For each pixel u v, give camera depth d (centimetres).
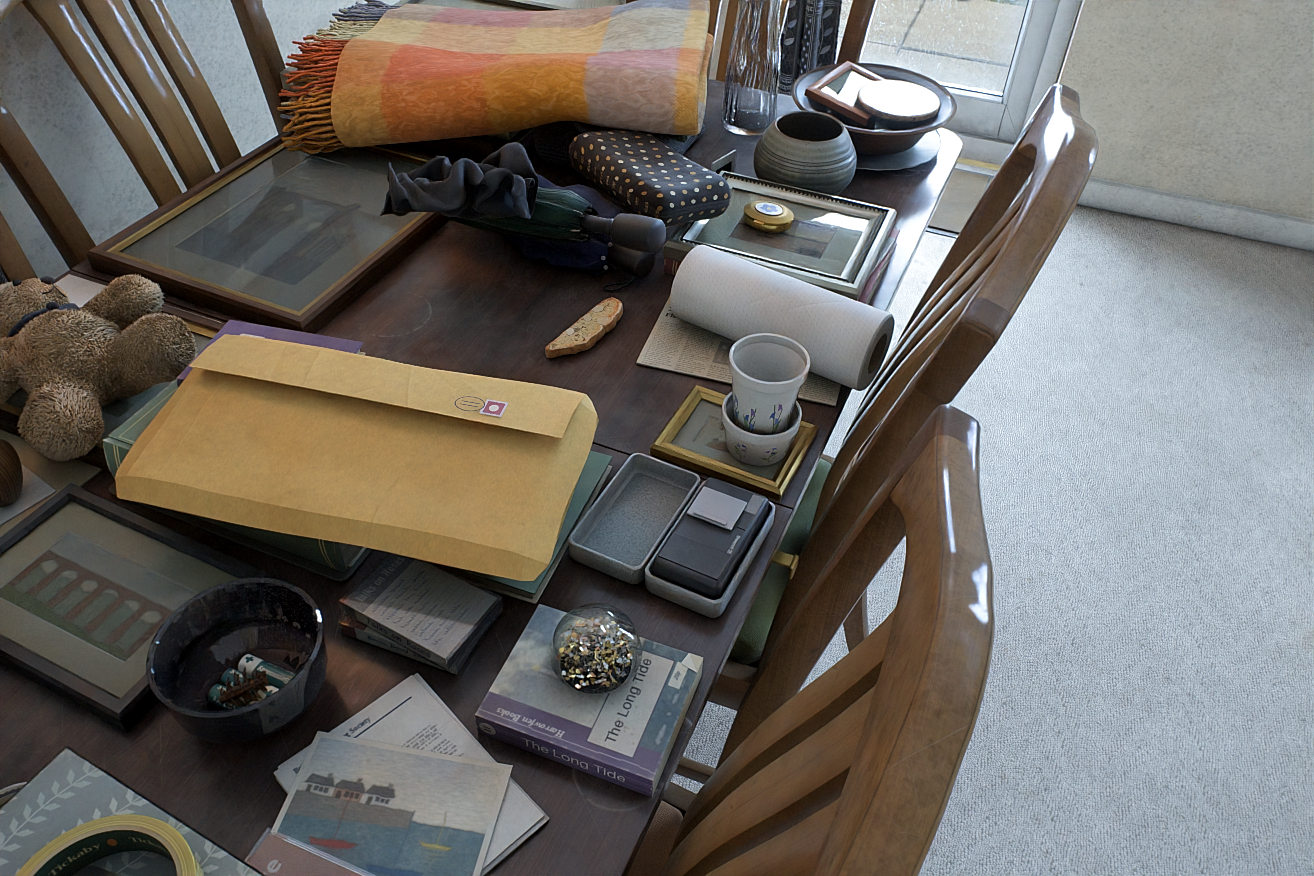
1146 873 145.6
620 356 109.1
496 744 74.9
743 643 118.5
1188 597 183.0
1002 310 74.1
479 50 136.9
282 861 59.0
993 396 223.0
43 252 136.1
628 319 114.1
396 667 79.6
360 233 123.6
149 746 74.1
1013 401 221.9
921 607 50.5
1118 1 251.0
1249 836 150.1
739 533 85.9
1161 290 255.3
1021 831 149.7
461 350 109.2
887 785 42.5
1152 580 185.7
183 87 134.9
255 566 86.6
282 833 68.7
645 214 115.2
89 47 124.5
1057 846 148.2
